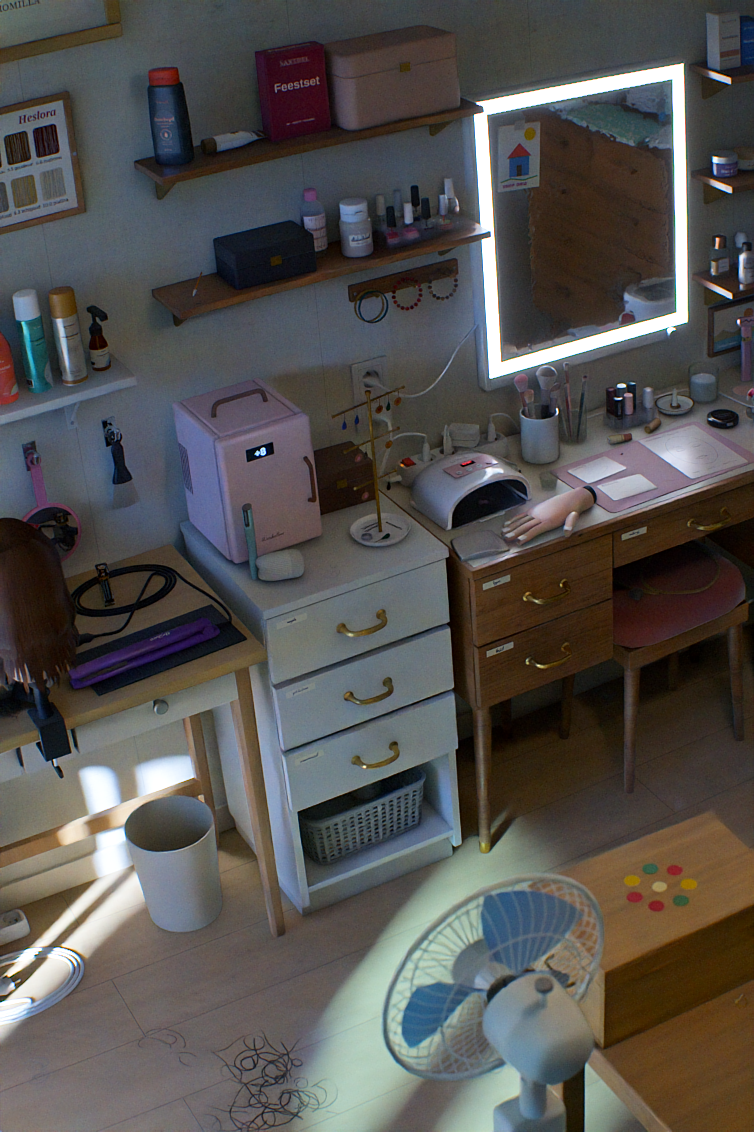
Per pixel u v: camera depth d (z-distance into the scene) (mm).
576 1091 2448
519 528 3327
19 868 3606
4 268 3008
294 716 3250
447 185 3310
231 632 3116
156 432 3314
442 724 3444
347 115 3062
